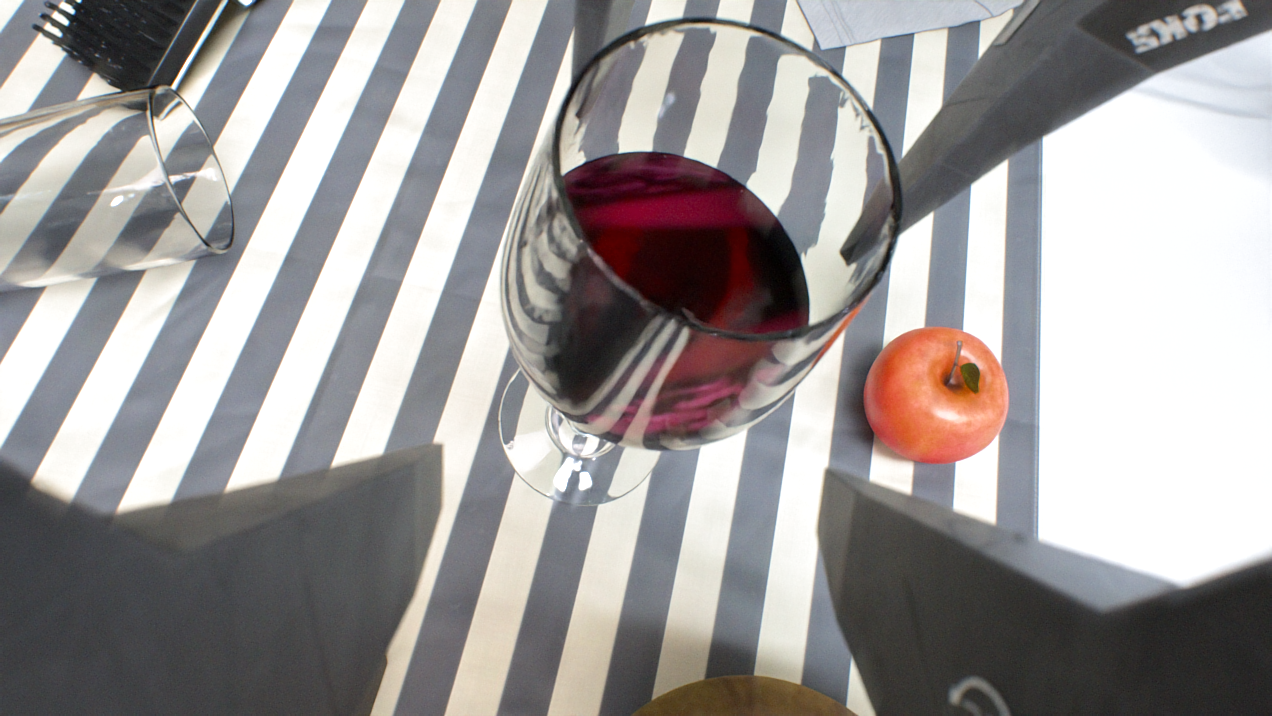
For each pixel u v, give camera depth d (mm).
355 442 359
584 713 321
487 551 344
